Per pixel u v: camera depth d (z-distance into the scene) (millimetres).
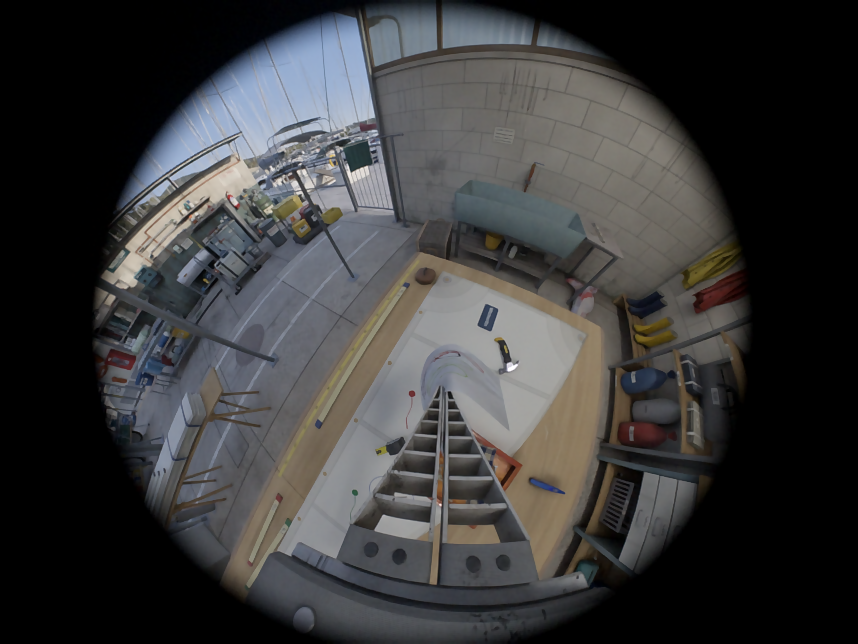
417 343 656
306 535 310
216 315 1970
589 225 1037
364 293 1816
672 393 635
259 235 2966
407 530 344
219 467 867
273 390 1341
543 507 334
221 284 2429
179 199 1185
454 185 1653
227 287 2317
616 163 613
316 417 536
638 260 1041
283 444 1097
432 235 1508
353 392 579
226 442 1040
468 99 778
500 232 1386
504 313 693
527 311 690
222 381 1385
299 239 2420
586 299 1390
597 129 514
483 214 1310
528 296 728
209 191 1647
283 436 1132
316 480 422
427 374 249
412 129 1199
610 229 1059
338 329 1623
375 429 515
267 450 1056
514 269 1863
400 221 2514
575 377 534
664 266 847
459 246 1835
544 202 1253
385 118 1142
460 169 1445
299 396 1314
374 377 603
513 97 634
